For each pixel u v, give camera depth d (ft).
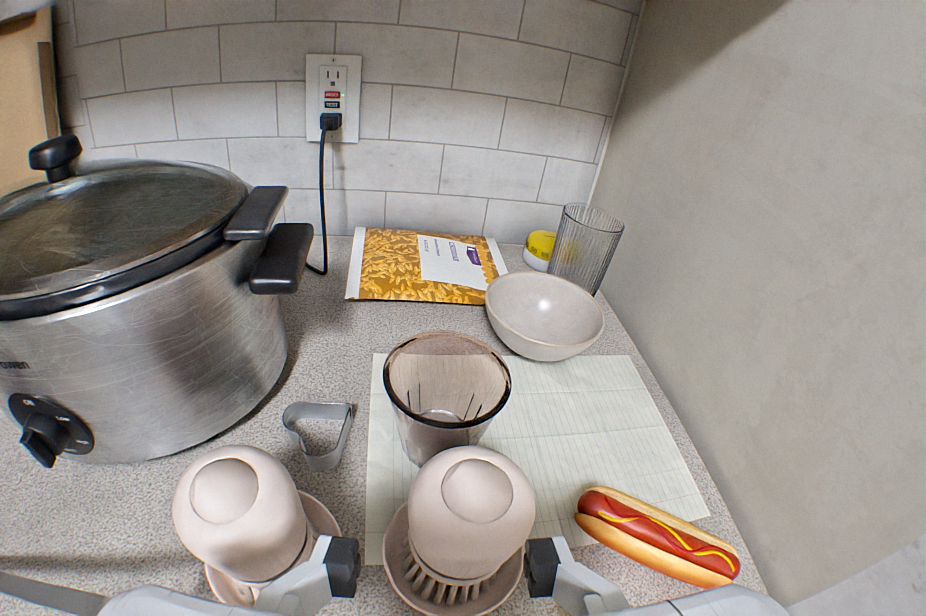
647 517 0.830
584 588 0.352
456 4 1.296
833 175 0.702
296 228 0.979
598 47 1.461
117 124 1.289
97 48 1.055
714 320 1.144
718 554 0.754
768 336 0.927
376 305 1.495
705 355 1.178
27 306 0.465
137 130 1.335
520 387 1.267
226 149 1.500
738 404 1.019
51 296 0.485
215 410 0.842
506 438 1.101
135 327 0.597
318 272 1.584
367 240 1.721
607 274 1.826
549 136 1.709
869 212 0.615
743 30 0.899
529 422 1.158
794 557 0.722
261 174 1.609
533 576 0.391
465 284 1.610
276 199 0.851
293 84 1.393
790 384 0.841
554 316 1.488
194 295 0.680
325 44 1.317
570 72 1.526
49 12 0.845
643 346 1.530
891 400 0.554
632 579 0.792
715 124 1.094
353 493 0.897
